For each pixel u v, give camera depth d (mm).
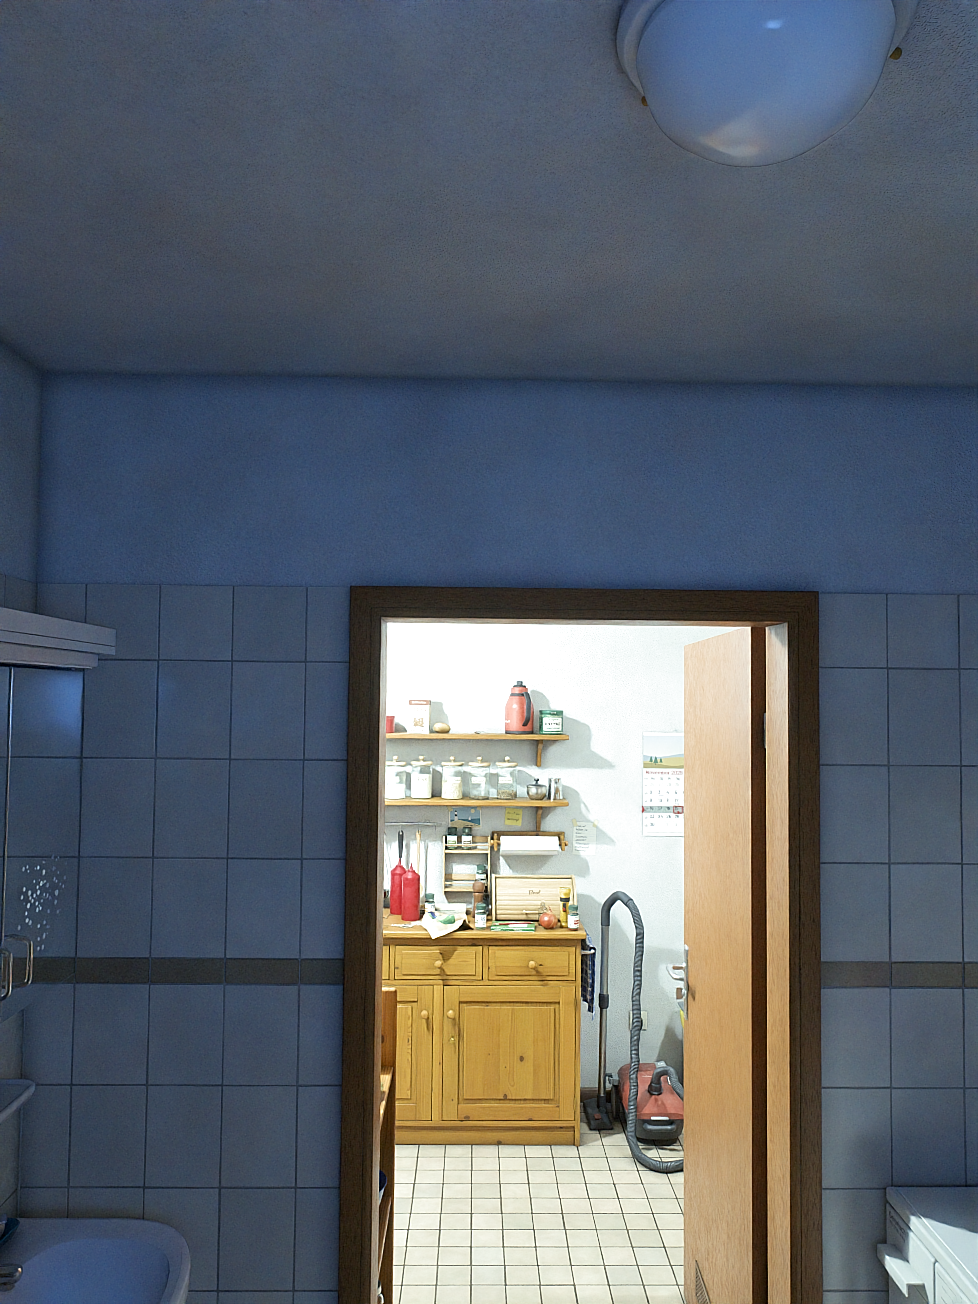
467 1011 4024
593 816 4521
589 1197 3598
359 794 2011
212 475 2072
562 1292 3018
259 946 2022
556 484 2085
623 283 1603
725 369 2013
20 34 1013
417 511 2076
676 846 4521
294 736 2044
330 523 2072
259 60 1050
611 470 2088
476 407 2089
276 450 2077
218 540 2066
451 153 1226
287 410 2082
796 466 2096
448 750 4523
